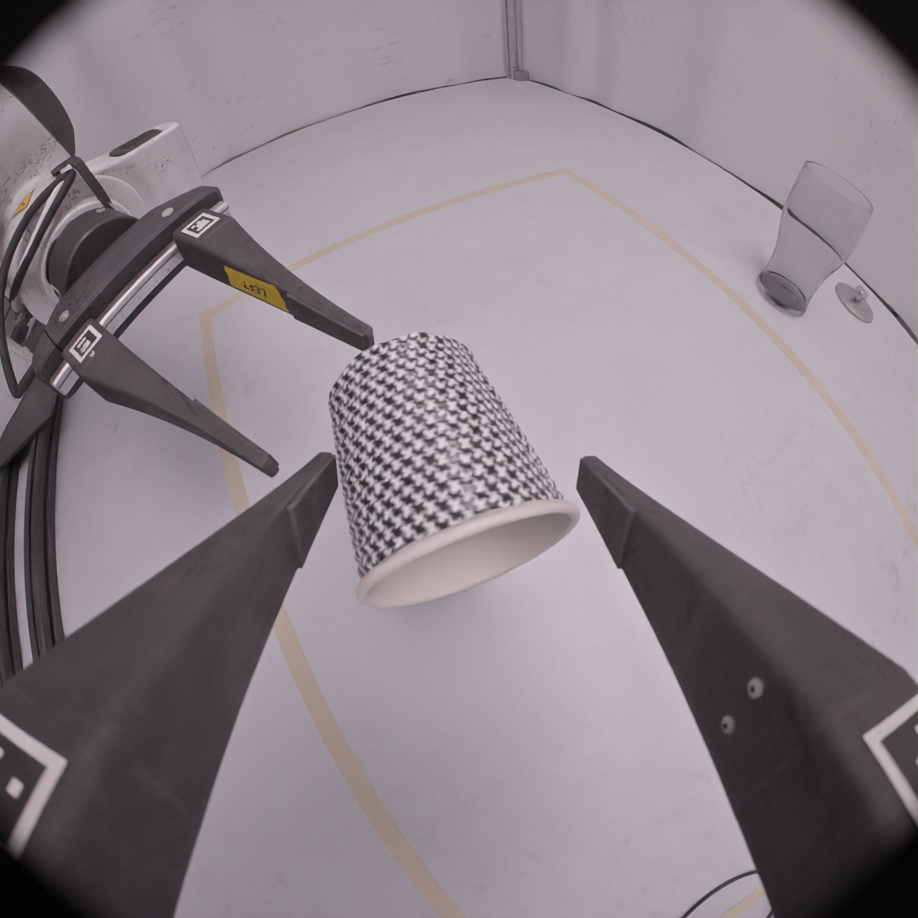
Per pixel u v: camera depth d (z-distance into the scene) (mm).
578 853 160
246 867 158
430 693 218
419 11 514
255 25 409
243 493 286
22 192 101
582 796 179
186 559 50
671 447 272
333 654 232
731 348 306
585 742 195
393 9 495
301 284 127
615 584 236
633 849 155
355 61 578
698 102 421
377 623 239
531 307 339
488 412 102
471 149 500
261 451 109
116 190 132
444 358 110
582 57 544
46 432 318
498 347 322
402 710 214
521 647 226
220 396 330
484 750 199
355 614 242
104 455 319
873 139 211
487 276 361
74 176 102
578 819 172
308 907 145
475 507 83
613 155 477
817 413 270
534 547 125
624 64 482
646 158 474
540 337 323
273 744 205
